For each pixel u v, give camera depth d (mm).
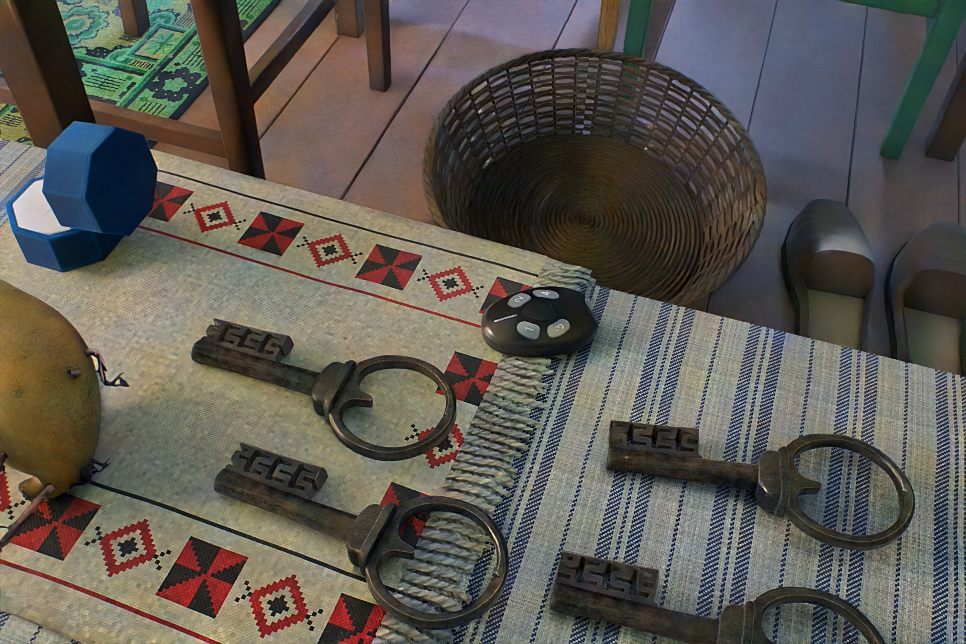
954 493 412
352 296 475
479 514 383
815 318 1065
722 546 392
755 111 1340
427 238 507
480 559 386
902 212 1208
